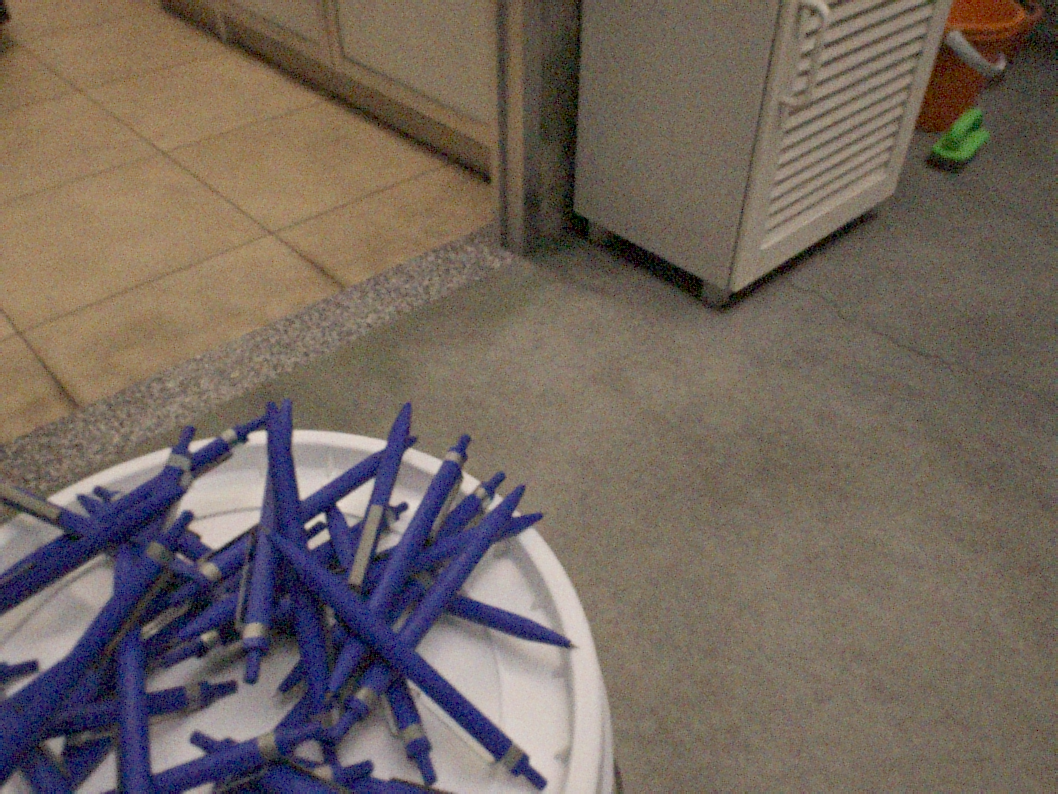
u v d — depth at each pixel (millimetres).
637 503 986
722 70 1066
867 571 915
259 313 1262
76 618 386
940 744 772
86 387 1137
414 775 333
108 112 1793
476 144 1564
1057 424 1086
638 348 1201
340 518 380
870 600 887
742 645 848
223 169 1602
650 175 1232
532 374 1158
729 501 989
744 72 1044
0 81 1917
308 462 454
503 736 323
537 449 1051
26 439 1063
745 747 770
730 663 833
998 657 838
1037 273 1344
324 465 454
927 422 1089
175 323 1243
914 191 1543
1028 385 1143
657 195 1239
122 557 343
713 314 1262
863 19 1106
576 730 328
